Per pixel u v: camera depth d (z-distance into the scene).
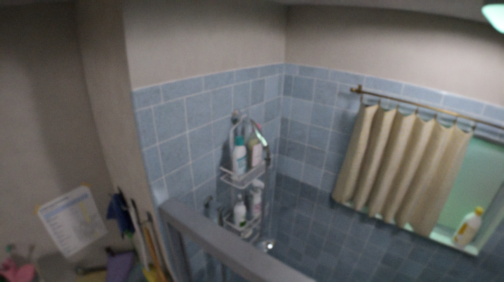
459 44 0.625
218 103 0.785
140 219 0.846
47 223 0.724
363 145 0.915
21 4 0.482
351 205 1.110
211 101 0.755
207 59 0.689
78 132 0.754
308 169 1.202
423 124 0.715
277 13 0.907
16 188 0.612
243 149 0.846
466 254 0.817
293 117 1.146
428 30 0.671
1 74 0.500
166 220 0.694
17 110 0.566
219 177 0.915
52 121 0.667
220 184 0.935
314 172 1.186
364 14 0.783
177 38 0.579
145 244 0.949
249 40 0.820
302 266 1.504
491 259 0.746
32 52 0.554
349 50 0.873
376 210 1.010
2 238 0.591
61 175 0.738
